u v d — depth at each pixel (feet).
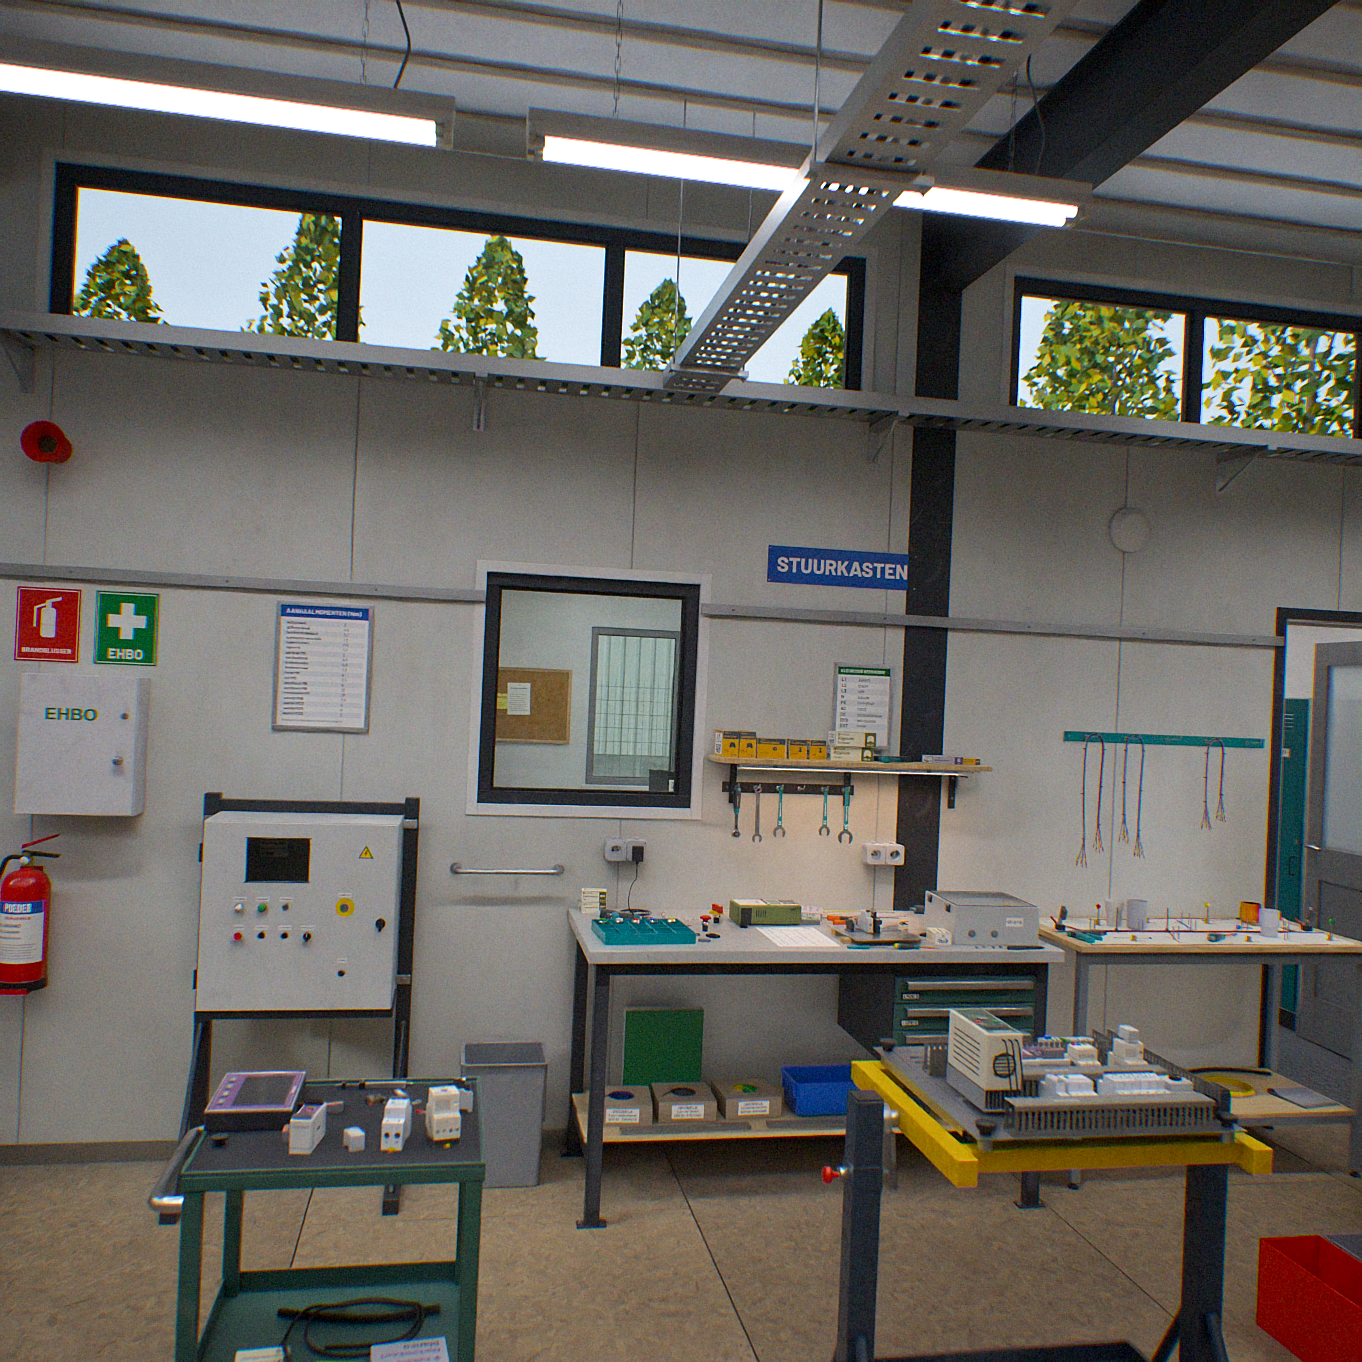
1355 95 11.763
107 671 13.155
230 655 13.406
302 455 13.549
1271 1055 15.822
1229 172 13.730
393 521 13.748
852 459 14.826
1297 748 20.868
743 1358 9.834
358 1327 7.278
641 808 14.300
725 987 14.533
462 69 12.039
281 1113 6.890
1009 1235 12.323
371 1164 6.467
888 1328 10.401
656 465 14.345
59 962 13.070
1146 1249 12.139
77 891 13.103
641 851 14.025
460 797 13.906
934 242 15.014
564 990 14.151
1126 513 15.457
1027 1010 12.848
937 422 14.442
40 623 13.010
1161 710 15.668
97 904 13.144
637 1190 13.031
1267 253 15.886
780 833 14.662
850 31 11.019
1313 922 20.185
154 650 13.238
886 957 12.512
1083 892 15.458
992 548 15.195
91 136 13.105
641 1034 13.787
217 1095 7.062
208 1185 6.255
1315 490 16.106
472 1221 6.528
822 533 14.754
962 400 15.109
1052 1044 8.464
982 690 15.175
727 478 14.516
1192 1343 8.218
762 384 13.651
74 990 13.101
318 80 9.354
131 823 13.209
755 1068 14.610
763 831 14.620
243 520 13.428
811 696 14.733
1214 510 15.809
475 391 13.601
